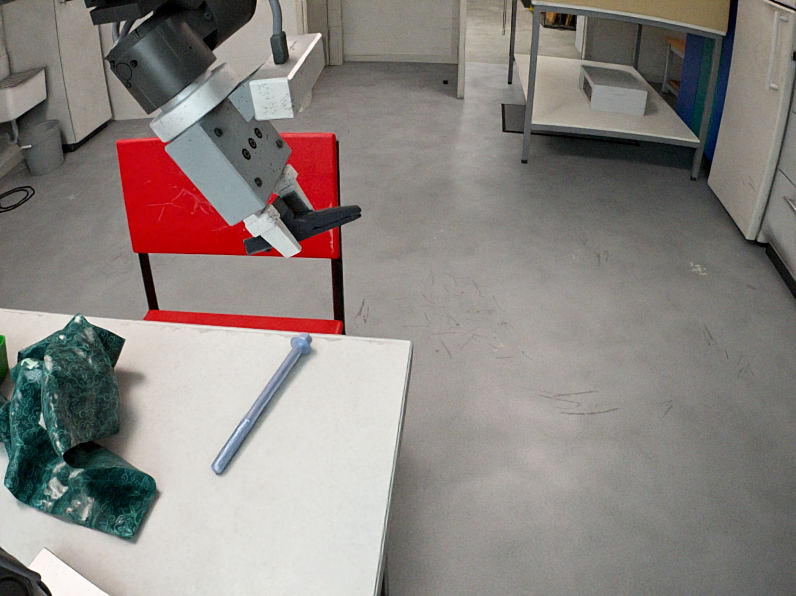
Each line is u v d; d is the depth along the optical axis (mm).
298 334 648
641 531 1236
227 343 636
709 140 2834
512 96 3761
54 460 487
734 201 2329
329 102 3649
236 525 453
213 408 558
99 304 1946
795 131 1810
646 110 2951
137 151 982
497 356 1729
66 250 2255
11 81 2664
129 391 574
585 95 3034
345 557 433
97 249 2250
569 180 2701
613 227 2346
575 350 1745
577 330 1820
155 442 521
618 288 2001
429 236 2278
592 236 2285
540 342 1777
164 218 1043
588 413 1540
